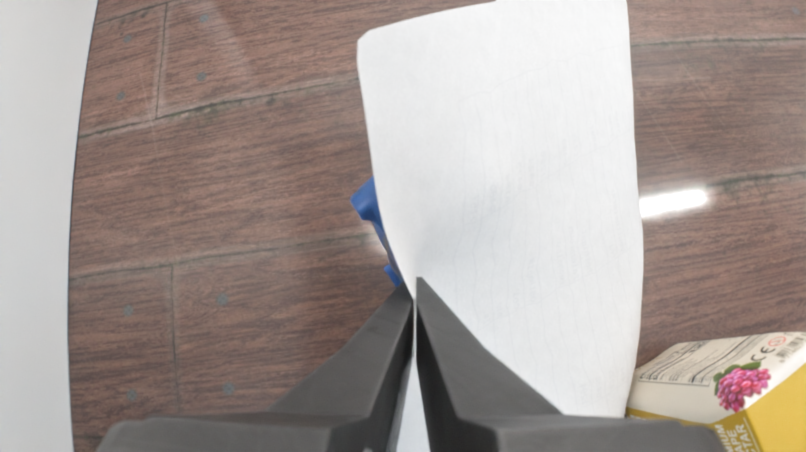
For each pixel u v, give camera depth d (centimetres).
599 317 17.5
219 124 26.2
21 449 18.9
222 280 24.0
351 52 26.6
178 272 24.3
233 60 27.2
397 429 10.0
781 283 21.3
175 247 24.7
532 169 14.2
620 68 17.8
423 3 27.0
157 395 22.8
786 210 22.2
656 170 23.4
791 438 10.7
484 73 11.7
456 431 7.1
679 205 22.8
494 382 7.8
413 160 10.3
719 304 21.4
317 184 24.8
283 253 24.1
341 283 23.4
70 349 23.8
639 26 25.5
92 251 25.1
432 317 10.2
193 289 24.0
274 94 26.3
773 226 22.0
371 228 24.0
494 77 12.1
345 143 25.2
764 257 21.7
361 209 12.2
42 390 21.2
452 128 11.1
